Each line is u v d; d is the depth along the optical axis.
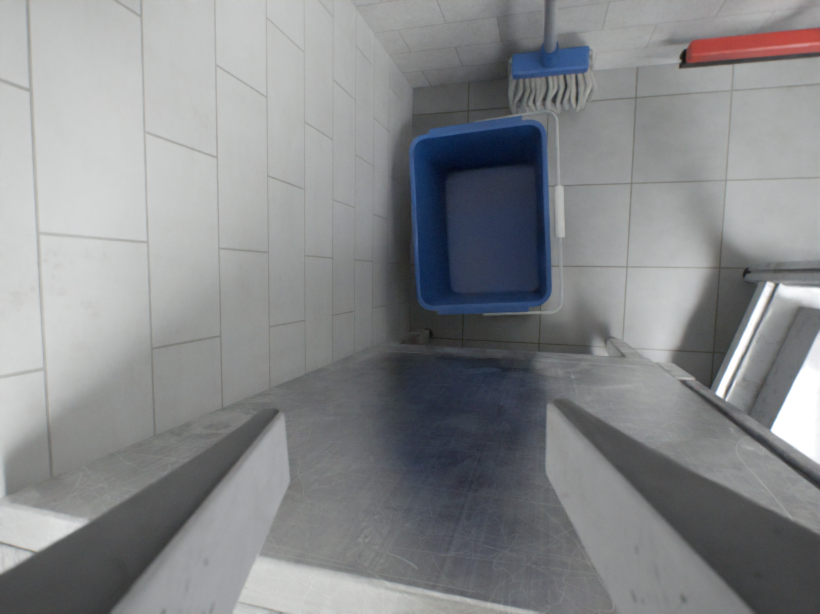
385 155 1.062
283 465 0.093
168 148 0.453
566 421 0.084
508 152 1.096
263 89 0.600
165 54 0.445
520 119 0.931
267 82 0.608
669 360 1.136
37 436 0.344
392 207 1.125
